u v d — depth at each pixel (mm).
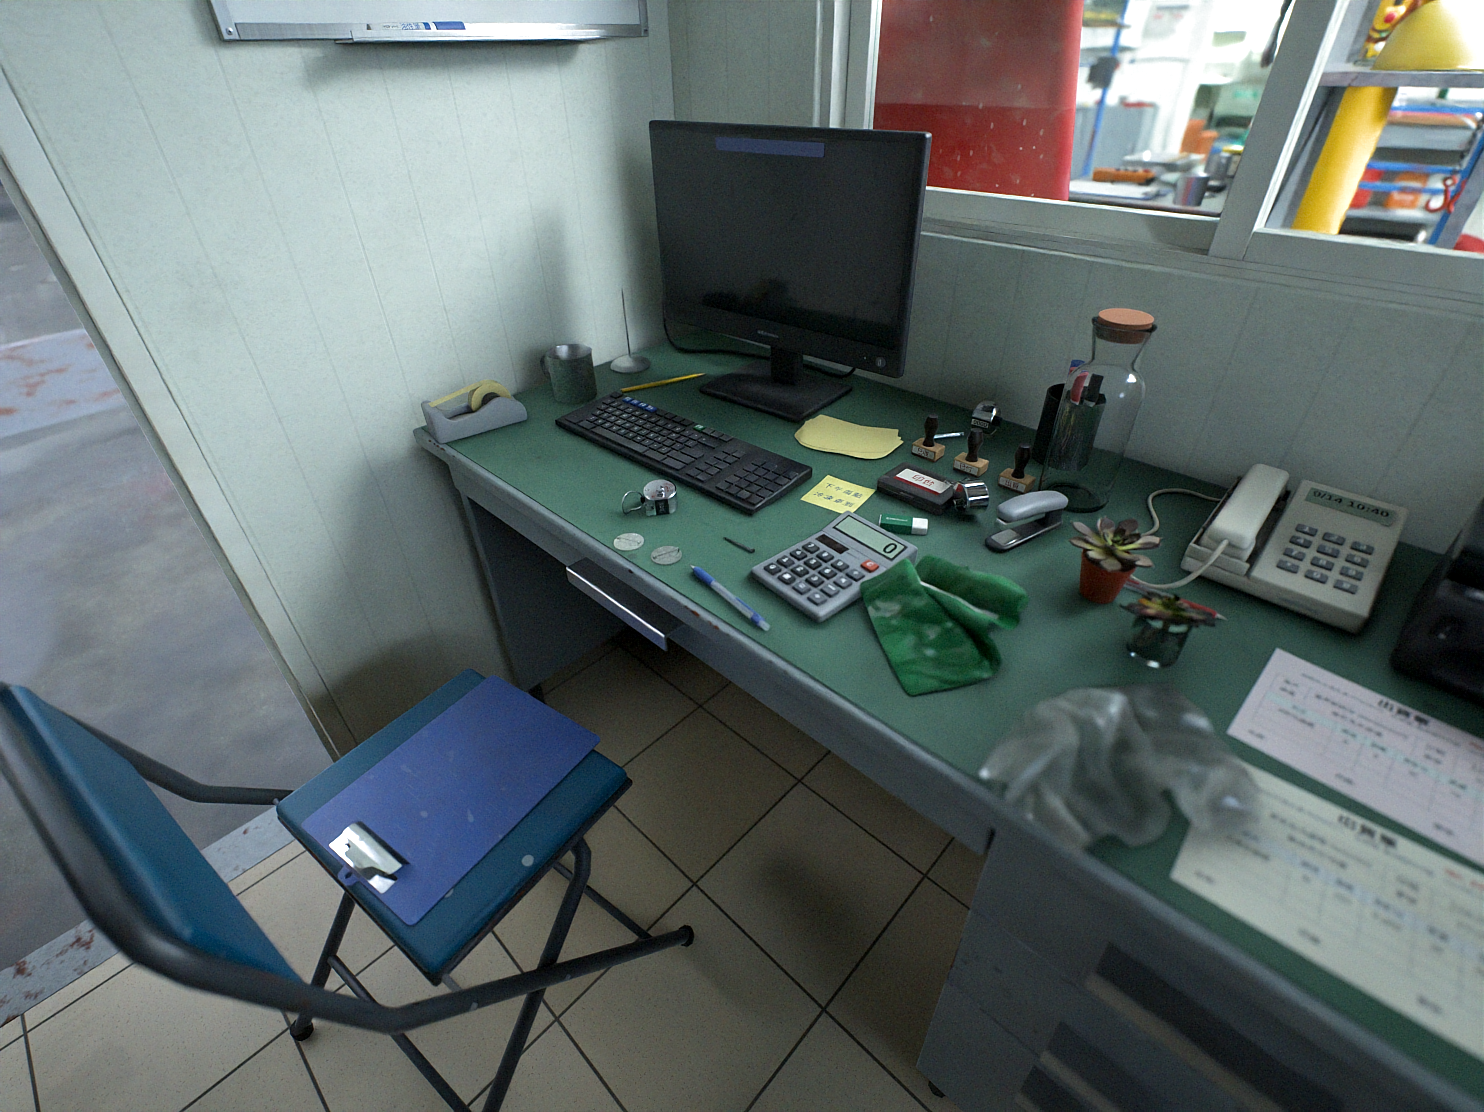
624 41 1220
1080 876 524
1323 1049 465
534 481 1000
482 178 1136
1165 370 947
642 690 1654
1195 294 885
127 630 1867
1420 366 767
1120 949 559
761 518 908
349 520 1197
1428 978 446
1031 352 1066
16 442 2838
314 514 1150
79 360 3632
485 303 1223
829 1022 1079
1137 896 498
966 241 1061
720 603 770
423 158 1061
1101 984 543
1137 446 1017
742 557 839
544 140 1186
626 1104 999
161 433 957
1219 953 466
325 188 985
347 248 1034
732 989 1120
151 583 2036
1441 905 483
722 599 775
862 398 1214
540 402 1229
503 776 914
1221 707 634
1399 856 513
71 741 623
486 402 1119
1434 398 770
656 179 1165
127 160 829
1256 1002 461
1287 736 605
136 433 2881
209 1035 1079
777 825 1357
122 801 591
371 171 1018
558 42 1139
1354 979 447
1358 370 805
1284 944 466
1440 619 617
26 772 531
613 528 896
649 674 1696
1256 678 662
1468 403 752
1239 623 725
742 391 1220
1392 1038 420
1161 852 522
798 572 780
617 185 1320
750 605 766
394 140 1024
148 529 2276
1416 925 473
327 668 1273
